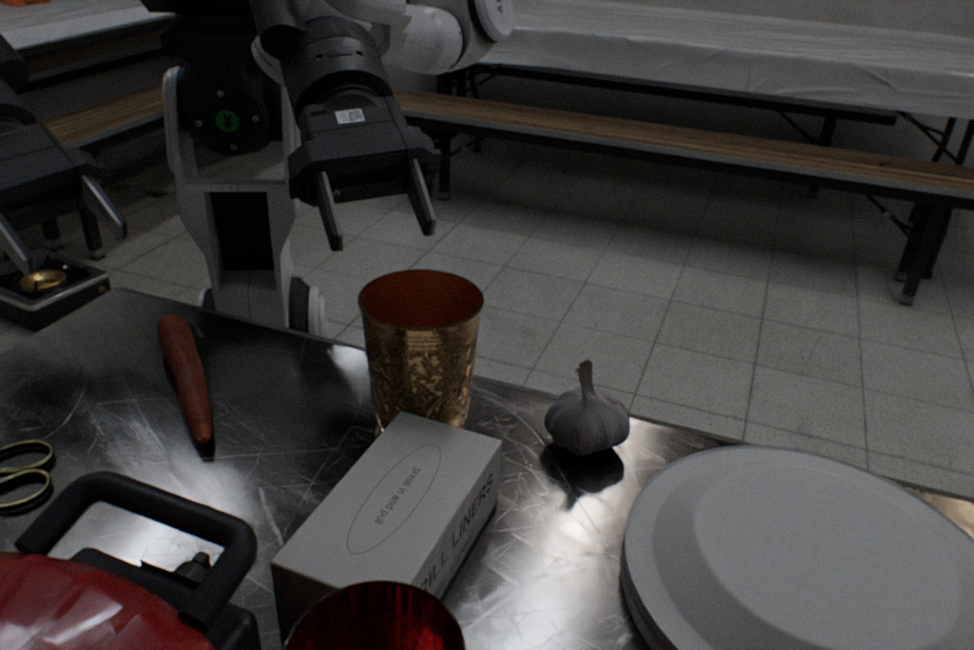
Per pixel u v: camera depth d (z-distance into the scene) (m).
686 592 0.451
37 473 0.548
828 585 0.445
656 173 3.870
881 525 0.489
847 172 2.630
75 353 0.687
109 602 0.345
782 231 3.305
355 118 0.649
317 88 0.657
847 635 0.417
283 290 1.160
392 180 0.663
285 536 0.513
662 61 2.872
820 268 3.008
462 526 0.479
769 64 2.745
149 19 3.036
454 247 3.038
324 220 0.620
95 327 0.725
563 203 3.477
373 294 0.569
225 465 0.570
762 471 0.528
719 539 0.473
